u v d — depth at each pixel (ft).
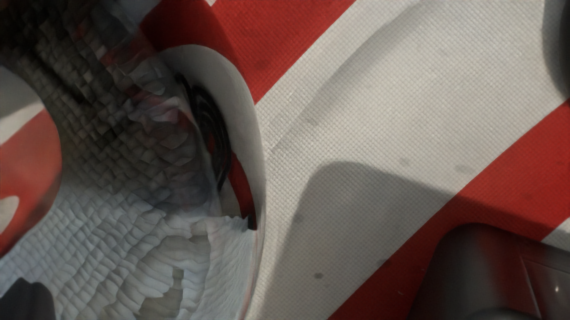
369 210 0.556
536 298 0.485
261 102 0.541
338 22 0.526
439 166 0.547
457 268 0.511
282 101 0.540
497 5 0.519
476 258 0.512
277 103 0.540
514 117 0.537
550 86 0.531
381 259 0.565
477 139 0.541
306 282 0.571
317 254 0.565
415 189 0.551
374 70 0.533
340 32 0.527
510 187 0.549
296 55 0.532
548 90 0.532
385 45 0.528
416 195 0.552
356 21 0.525
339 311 0.575
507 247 0.529
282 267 0.569
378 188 0.552
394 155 0.546
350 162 0.548
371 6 0.523
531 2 0.518
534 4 0.518
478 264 0.506
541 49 0.525
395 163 0.547
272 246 0.565
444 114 0.538
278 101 0.540
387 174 0.550
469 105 0.536
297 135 0.545
